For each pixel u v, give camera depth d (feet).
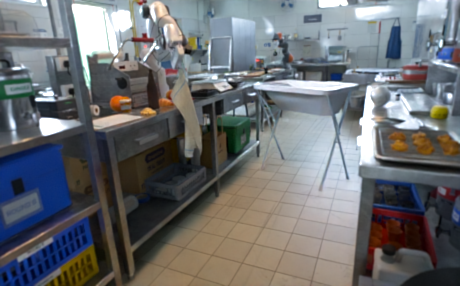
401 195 6.109
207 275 5.474
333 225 6.848
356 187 8.660
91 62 6.496
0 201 3.516
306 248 6.097
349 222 6.935
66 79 6.452
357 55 24.174
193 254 6.074
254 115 16.022
